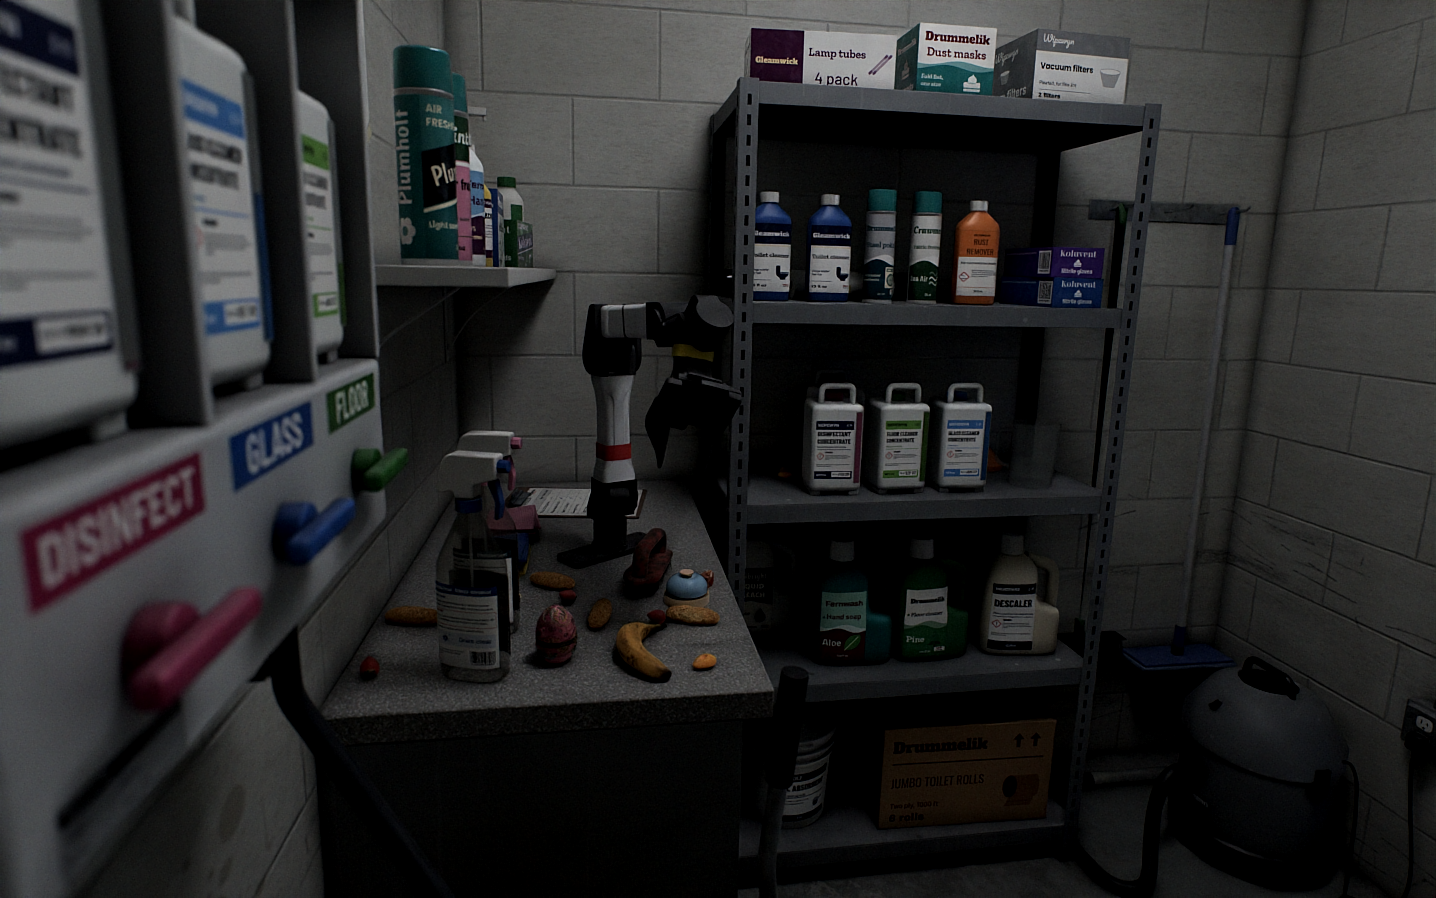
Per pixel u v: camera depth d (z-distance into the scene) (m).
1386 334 1.872
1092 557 2.278
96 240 0.326
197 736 0.373
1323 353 2.033
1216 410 2.253
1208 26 2.039
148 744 0.331
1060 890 1.869
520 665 1.064
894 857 1.963
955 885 1.877
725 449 2.045
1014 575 1.882
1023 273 1.810
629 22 1.820
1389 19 1.862
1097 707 2.378
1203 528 2.320
